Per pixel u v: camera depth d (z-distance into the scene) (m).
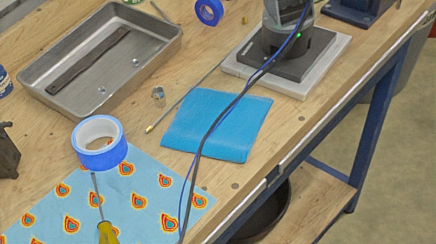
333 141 1.960
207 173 0.858
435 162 1.827
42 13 1.085
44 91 1.047
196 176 0.858
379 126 1.399
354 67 0.933
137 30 1.105
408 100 2.006
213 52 1.025
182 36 1.071
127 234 0.817
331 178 1.680
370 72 0.979
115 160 0.889
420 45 1.835
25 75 1.042
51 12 1.101
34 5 1.081
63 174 0.915
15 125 1.010
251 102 0.920
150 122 0.948
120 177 0.886
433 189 1.768
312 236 1.574
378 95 1.308
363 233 1.723
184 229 0.796
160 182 0.864
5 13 1.040
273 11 0.873
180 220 0.814
